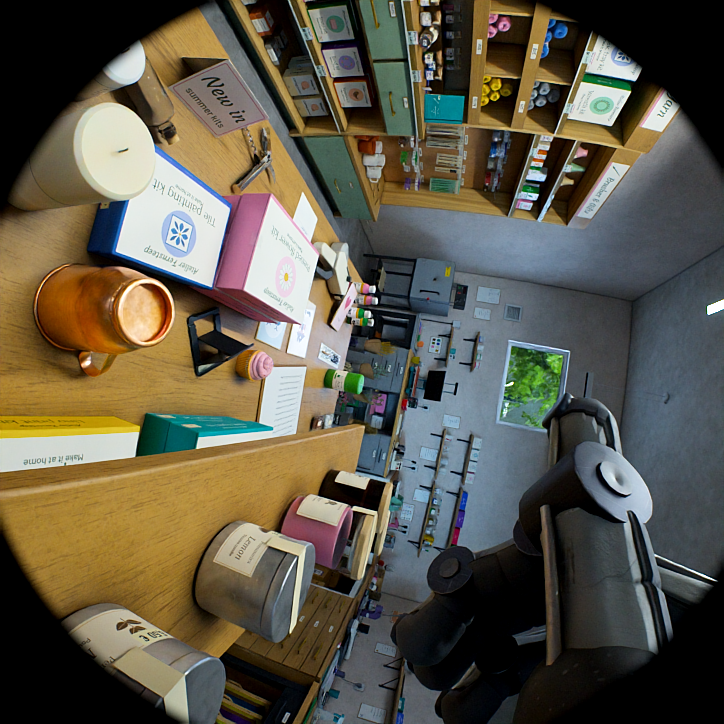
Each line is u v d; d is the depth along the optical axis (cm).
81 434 27.4
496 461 392.3
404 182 270.9
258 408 69.7
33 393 25.8
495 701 6.8
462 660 7.1
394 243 392.2
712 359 228.7
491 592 6.7
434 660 6.3
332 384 107.2
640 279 325.3
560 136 153.7
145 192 29.0
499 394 402.3
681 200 195.6
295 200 67.8
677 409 266.7
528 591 6.6
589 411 6.5
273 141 55.1
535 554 6.4
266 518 29.4
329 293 98.1
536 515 5.3
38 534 9.5
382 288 408.0
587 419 6.3
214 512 21.2
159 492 15.9
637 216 231.2
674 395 274.9
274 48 131.0
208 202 37.9
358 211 262.2
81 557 11.4
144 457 16.6
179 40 30.3
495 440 395.9
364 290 111.1
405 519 403.2
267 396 72.3
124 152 18.6
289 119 178.0
